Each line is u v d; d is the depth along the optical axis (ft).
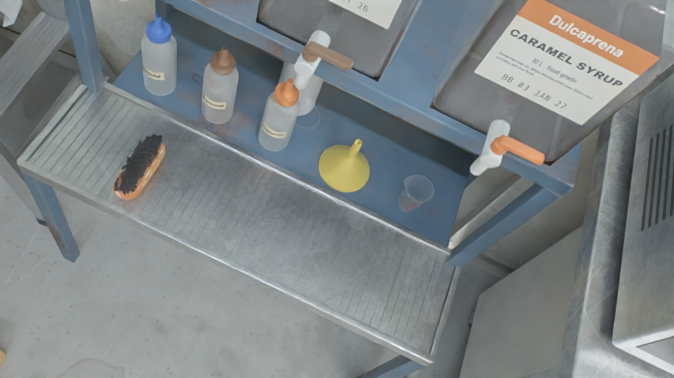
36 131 4.469
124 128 3.489
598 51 1.994
